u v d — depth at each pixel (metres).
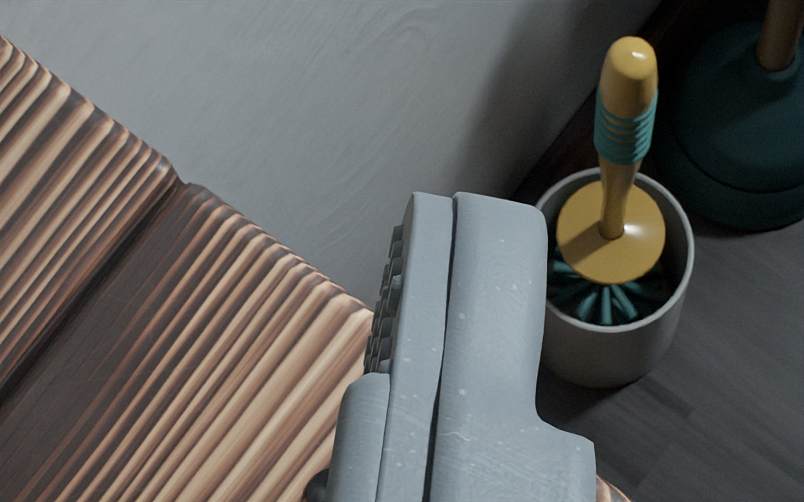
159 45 0.463
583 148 0.980
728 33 0.980
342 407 0.104
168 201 0.261
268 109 0.563
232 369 0.244
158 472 0.240
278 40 0.534
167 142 0.508
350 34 0.585
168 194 0.260
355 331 0.245
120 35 0.440
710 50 0.976
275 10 0.517
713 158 0.973
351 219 0.720
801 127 0.951
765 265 1.015
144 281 0.250
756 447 0.979
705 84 0.966
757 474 0.974
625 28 0.949
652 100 0.671
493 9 0.711
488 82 0.773
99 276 0.256
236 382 0.244
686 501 0.972
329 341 0.244
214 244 0.251
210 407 0.243
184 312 0.248
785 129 0.949
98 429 0.243
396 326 0.109
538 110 0.889
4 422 0.245
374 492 0.097
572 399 0.999
